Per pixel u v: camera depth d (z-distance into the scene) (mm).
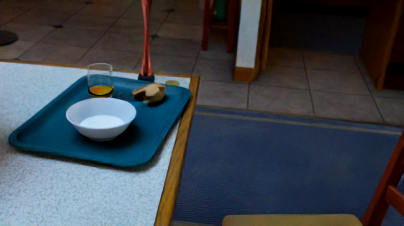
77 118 1120
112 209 900
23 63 1476
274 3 5105
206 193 2219
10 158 1028
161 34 4172
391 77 3376
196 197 2189
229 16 4063
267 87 3321
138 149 1081
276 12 5020
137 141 1111
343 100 3209
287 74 3550
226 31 4362
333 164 2508
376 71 3445
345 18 4963
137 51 3773
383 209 1337
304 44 4172
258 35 3307
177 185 981
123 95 1318
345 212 2167
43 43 3787
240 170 2402
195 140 2631
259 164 2461
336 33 4500
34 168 1001
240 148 2587
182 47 3920
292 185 2319
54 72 1433
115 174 998
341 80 3511
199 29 4363
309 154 2579
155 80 1429
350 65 3789
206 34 3819
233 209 2130
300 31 4493
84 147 1075
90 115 1151
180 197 2181
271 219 1326
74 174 990
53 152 1019
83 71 1453
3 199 910
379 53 3420
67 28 4141
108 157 1045
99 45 3834
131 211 898
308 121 2913
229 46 3842
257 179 2344
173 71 3466
